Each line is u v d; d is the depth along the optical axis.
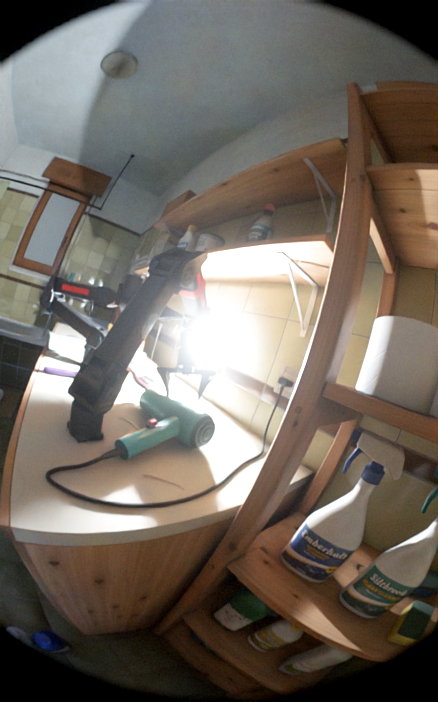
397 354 0.194
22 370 1.601
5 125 0.597
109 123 1.190
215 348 0.858
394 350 0.198
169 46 0.385
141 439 0.335
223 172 1.278
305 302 0.610
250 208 0.844
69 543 0.137
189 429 0.407
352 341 0.482
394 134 0.261
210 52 0.457
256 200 0.770
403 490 0.291
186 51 0.445
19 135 0.967
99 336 0.646
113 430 0.388
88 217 2.175
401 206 0.236
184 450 0.419
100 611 0.171
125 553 0.185
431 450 0.275
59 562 0.127
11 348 1.496
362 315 0.472
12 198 1.448
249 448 0.521
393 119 0.216
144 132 1.356
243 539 0.238
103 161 1.854
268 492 0.235
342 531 0.210
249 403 0.683
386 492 0.318
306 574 0.207
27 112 0.652
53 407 0.358
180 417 0.428
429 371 0.170
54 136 1.221
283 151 0.838
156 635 0.273
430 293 0.340
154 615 0.289
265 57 0.449
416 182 0.172
